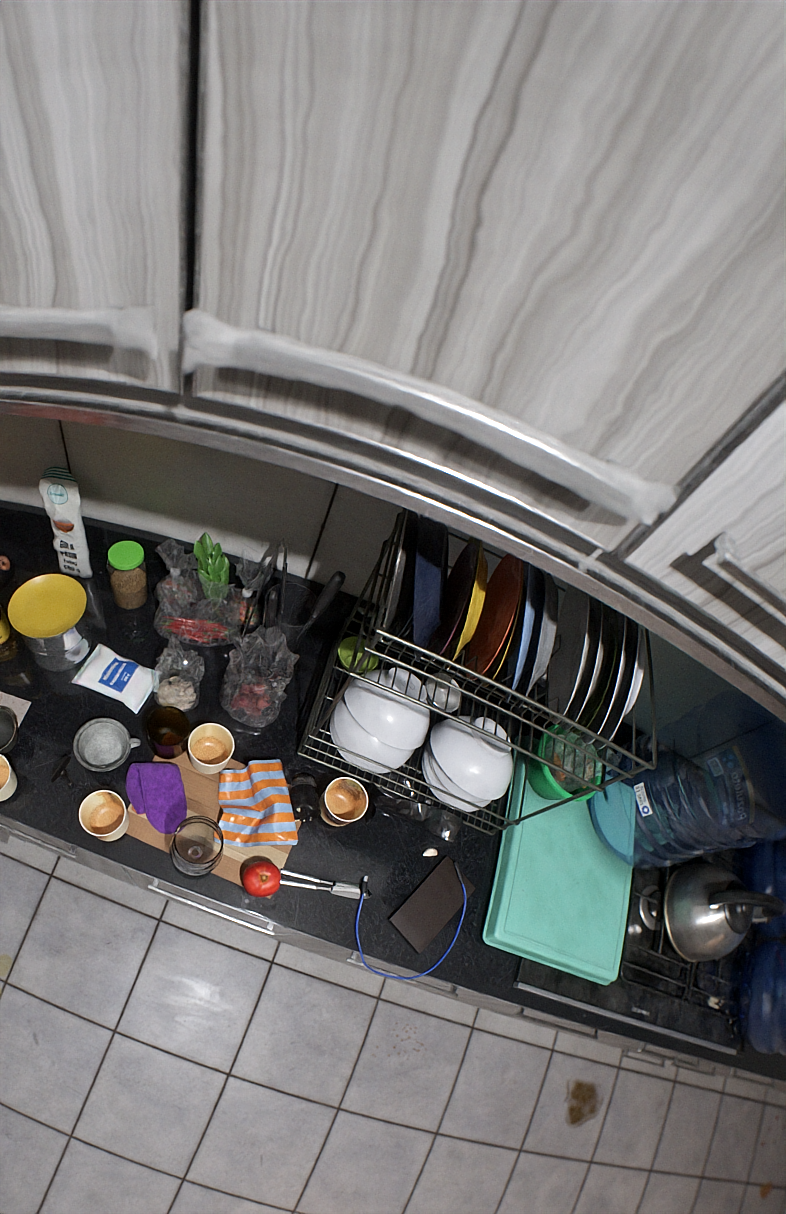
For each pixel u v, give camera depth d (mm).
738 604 242
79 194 190
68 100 136
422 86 98
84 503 934
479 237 150
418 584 496
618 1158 1271
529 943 771
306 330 243
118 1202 1338
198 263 220
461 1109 1394
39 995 1548
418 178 135
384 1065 1458
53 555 1082
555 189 113
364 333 230
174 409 359
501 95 90
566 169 103
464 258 163
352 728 865
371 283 199
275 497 760
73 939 1603
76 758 932
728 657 294
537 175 111
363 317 221
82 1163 1379
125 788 914
